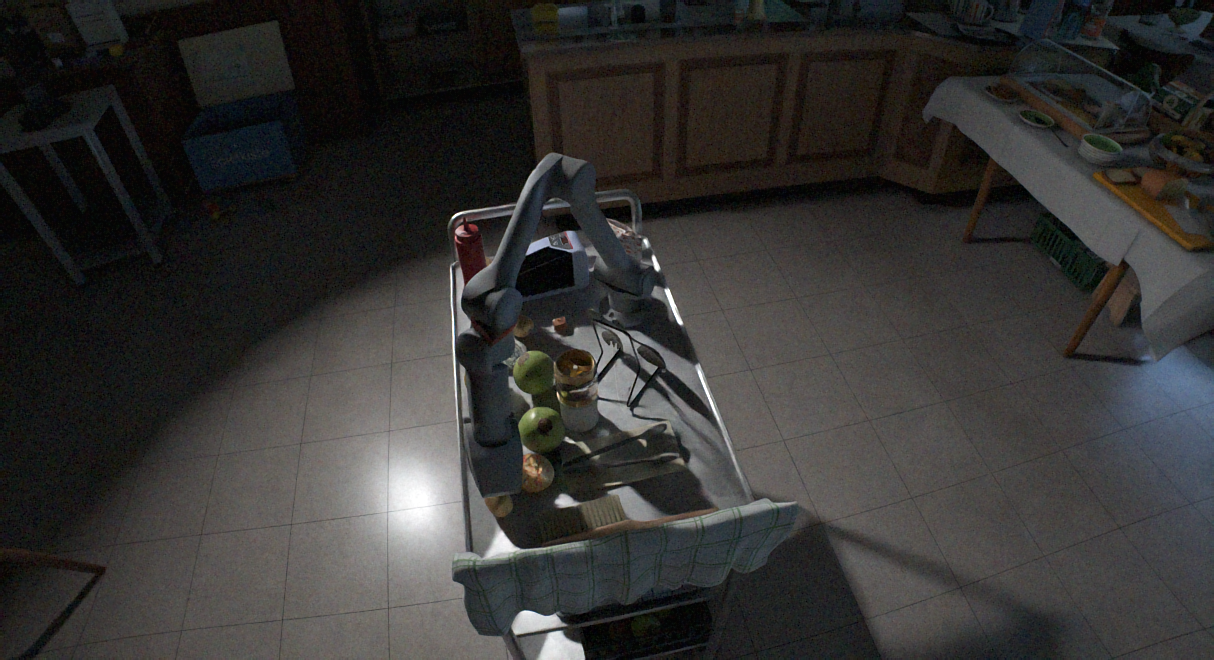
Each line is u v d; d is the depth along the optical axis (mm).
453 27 3819
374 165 3555
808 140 2939
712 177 2976
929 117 2731
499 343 949
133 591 1712
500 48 3903
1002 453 2033
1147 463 1952
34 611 1659
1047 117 2265
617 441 1119
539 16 2429
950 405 2201
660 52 2509
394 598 1741
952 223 3026
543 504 1036
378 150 3686
